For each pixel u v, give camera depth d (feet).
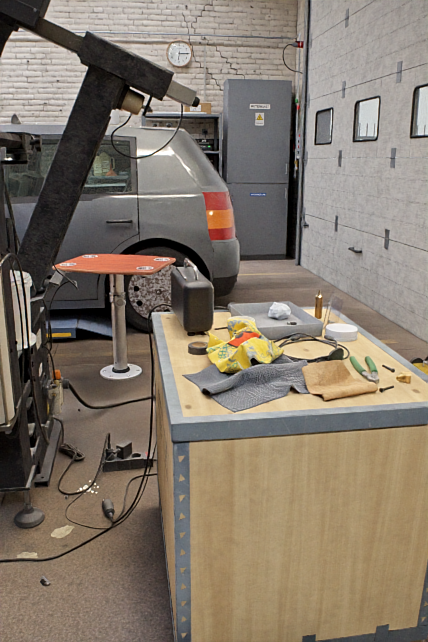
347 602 4.069
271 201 22.039
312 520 3.816
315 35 18.711
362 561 3.981
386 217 14.160
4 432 5.560
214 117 20.941
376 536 3.937
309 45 19.350
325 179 18.430
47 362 7.975
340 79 16.736
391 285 14.042
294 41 21.490
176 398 3.811
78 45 6.313
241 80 20.634
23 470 5.703
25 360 6.550
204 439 3.507
